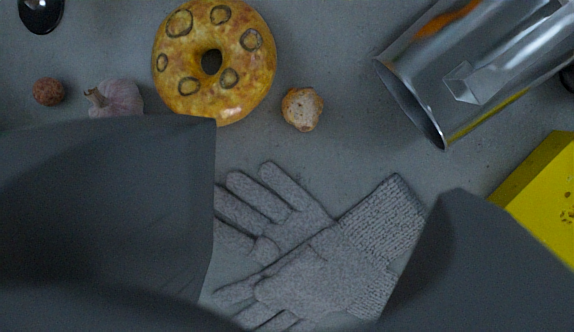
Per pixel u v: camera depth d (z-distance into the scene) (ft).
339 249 0.869
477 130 0.792
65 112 0.949
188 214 0.260
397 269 0.916
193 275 0.301
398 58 0.568
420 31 0.557
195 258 0.299
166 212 0.230
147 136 0.188
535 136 0.769
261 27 0.715
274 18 0.799
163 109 0.899
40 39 0.902
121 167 0.174
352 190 0.878
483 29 0.477
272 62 0.747
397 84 0.781
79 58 0.898
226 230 0.937
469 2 0.496
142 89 0.893
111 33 0.866
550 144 0.729
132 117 0.223
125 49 0.872
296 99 0.739
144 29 0.850
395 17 0.757
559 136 0.718
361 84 0.810
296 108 0.738
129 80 0.825
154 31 0.848
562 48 0.460
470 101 0.450
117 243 0.184
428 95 0.530
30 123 0.981
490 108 0.536
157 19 0.839
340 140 0.851
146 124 0.198
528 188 0.712
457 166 0.822
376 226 0.867
